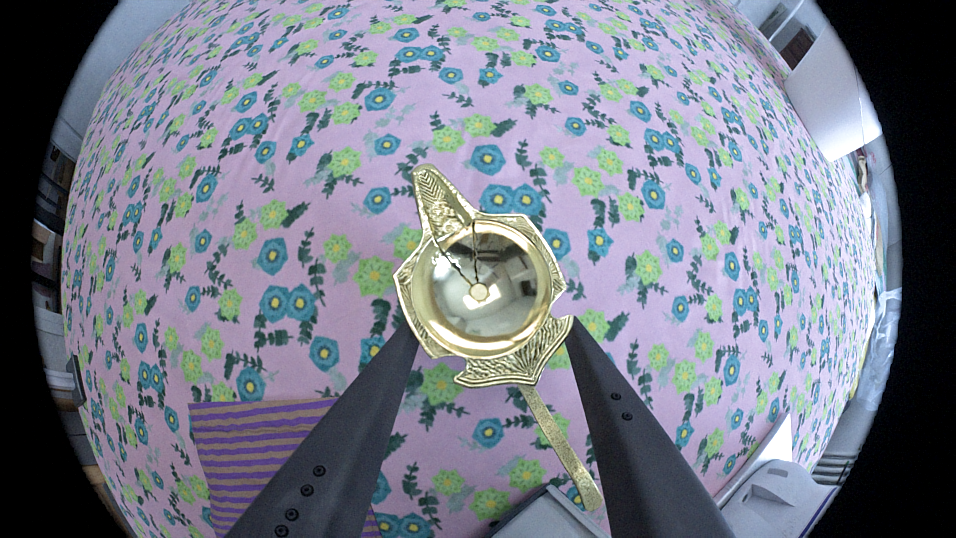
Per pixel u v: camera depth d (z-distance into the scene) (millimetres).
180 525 121
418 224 203
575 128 232
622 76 256
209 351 171
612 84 251
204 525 129
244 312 180
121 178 195
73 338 142
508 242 141
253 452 154
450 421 175
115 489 102
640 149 233
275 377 172
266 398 168
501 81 238
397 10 260
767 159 258
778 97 313
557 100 238
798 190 256
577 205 215
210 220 193
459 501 162
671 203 223
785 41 1095
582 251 206
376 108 224
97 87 405
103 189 190
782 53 1062
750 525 107
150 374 158
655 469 57
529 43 255
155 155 204
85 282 162
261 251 191
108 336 156
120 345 158
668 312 201
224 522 121
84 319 153
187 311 175
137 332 164
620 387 88
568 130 230
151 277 177
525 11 271
